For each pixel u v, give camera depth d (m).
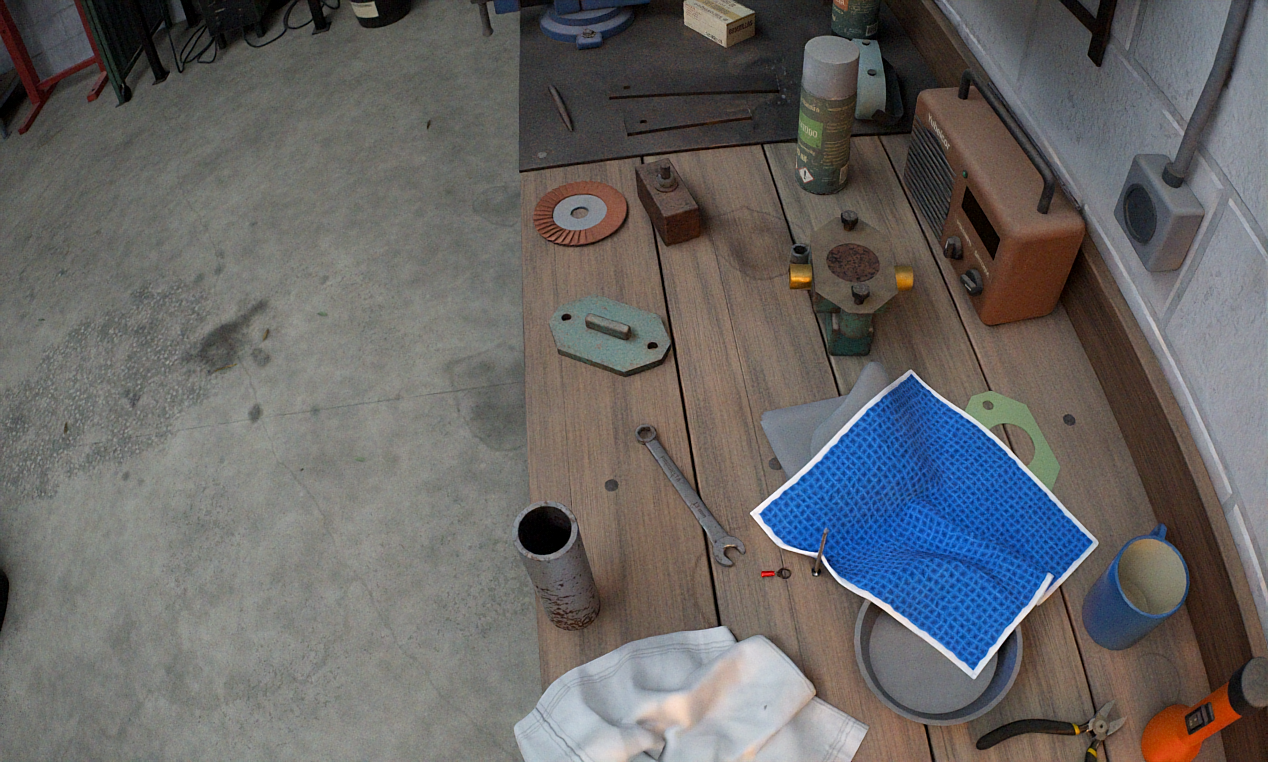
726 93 1.175
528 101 1.191
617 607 0.761
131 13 2.776
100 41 2.750
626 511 0.816
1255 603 0.635
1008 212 0.818
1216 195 0.643
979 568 0.725
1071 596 0.738
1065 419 0.849
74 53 3.372
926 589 0.721
